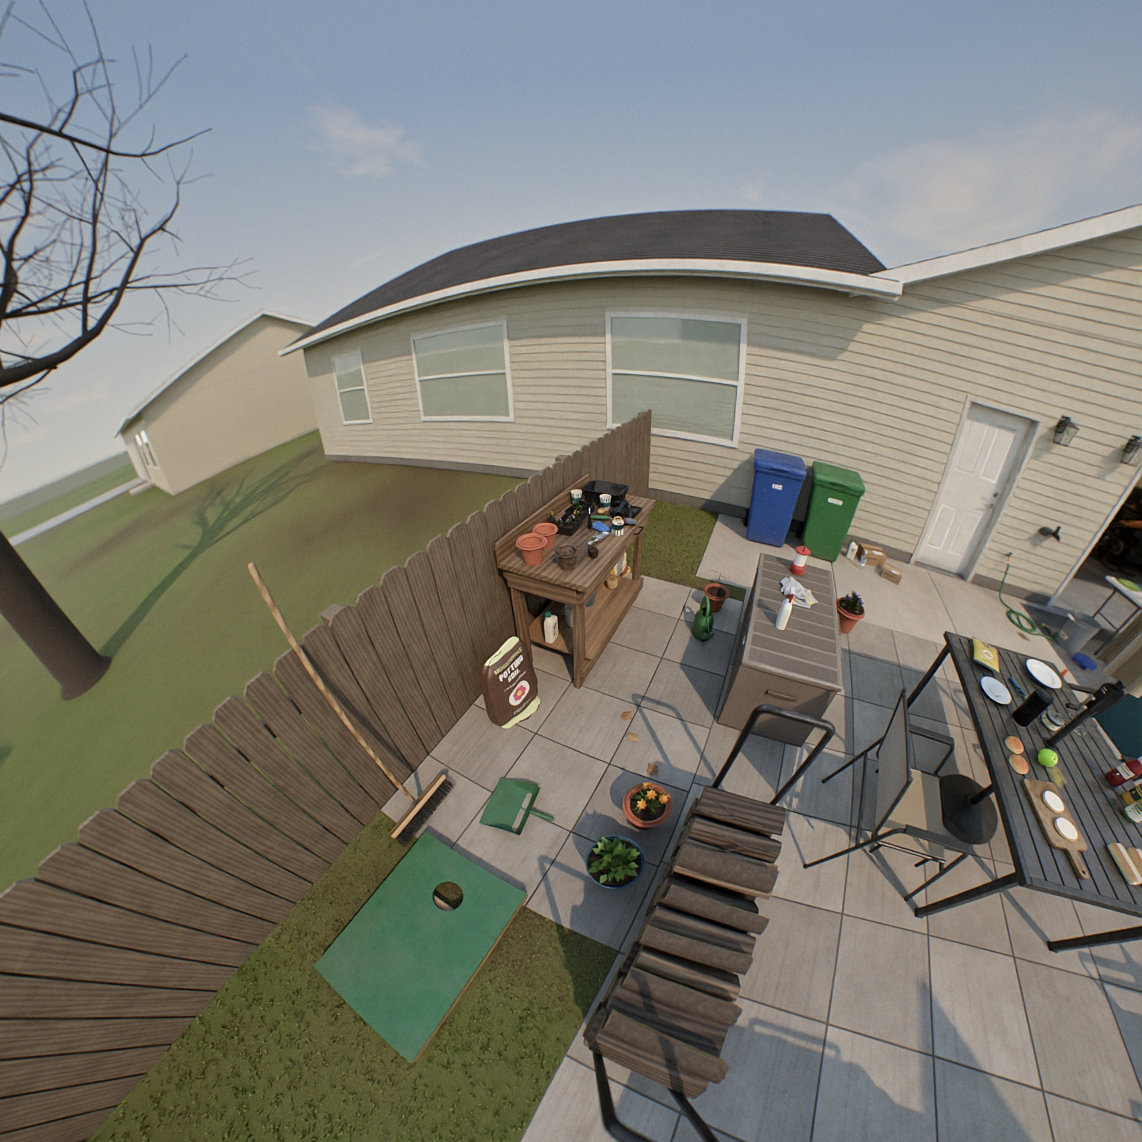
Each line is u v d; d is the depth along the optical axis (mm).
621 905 1408
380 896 1363
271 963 1039
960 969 797
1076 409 1756
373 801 1749
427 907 1345
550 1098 736
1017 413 2117
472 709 2439
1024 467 2280
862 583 3297
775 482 3493
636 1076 785
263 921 1109
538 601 2932
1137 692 611
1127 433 1543
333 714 1451
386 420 6535
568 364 4482
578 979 1130
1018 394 2038
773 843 1210
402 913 1307
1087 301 1348
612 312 3829
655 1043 658
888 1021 747
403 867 1502
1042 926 784
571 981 1117
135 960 613
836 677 1707
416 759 2031
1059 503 2179
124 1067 501
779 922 1211
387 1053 831
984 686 1299
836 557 3553
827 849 1446
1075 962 628
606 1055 698
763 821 1297
